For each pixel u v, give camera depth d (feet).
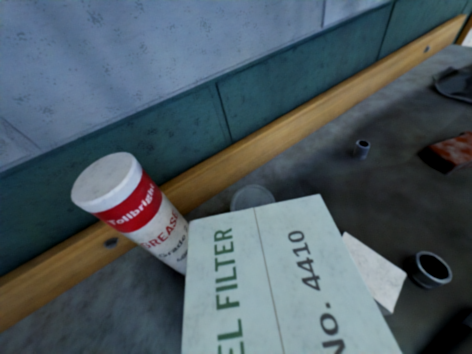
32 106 0.629
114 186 0.482
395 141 1.320
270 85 1.130
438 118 1.396
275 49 1.033
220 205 1.217
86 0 0.572
